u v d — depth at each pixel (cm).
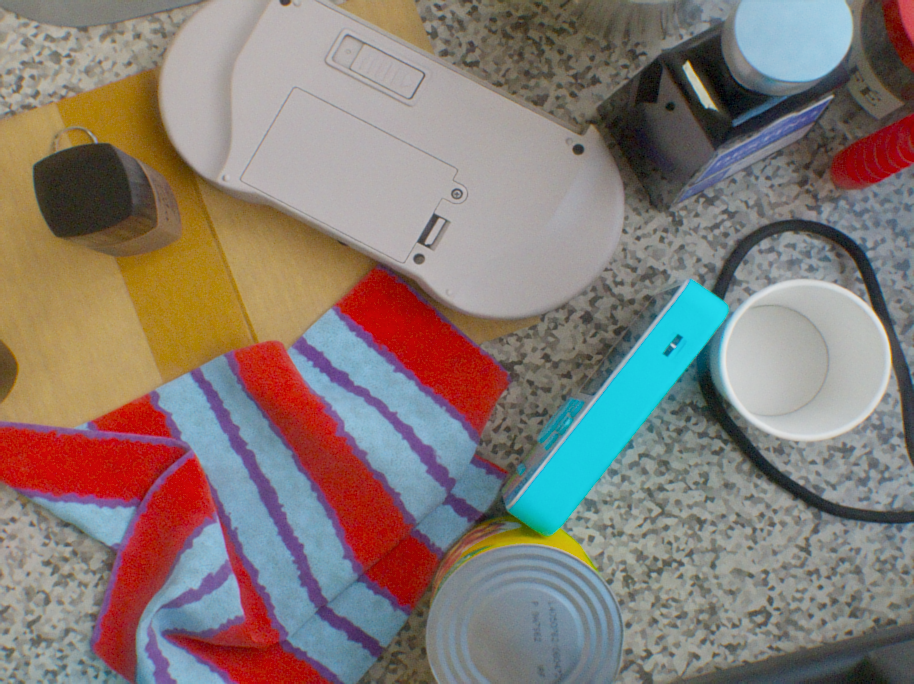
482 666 51.5
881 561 61.8
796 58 44.6
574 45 62.7
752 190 62.4
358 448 59.0
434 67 59.3
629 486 61.9
